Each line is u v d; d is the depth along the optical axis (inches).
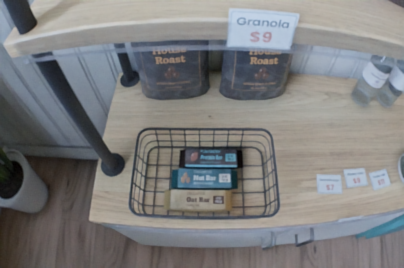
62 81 11.72
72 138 39.03
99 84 27.95
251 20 7.99
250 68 20.02
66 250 36.01
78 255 35.69
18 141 41.00
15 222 37.96
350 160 20.18
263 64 19.68
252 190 19.35
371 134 21.43
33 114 33.22
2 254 34.34
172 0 8.87
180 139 21.85
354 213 17.69
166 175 20.22
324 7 8.75
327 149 20.86
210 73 25.61
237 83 21.68
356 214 17.62
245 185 19.59
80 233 37.69
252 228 18.07
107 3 9.09
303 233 24.37
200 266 35.10
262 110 23.15
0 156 31.25
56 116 33.63
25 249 35.44
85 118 14.64
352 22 8.30
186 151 20.38
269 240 27.57
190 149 20.44
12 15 7.66
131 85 24.90
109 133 22.36
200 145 21.51
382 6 9.37
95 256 35.76
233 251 36.14
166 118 22.98
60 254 35.56
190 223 18.20
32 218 38.62
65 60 24.48
